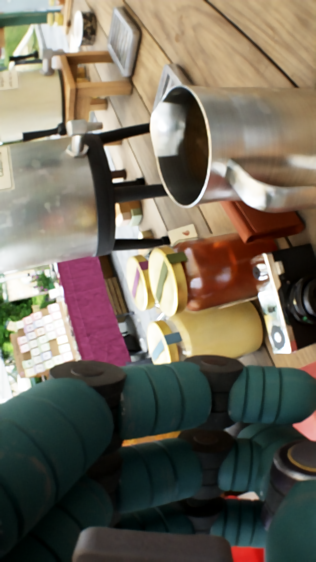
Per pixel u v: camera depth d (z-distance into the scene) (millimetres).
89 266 4343
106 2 872
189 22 531
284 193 235
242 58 441
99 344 3903
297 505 104
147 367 141
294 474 122
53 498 79
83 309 4074
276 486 128
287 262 394
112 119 1007
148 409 127
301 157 286
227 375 144
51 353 4282
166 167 344
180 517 148
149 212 877
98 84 788
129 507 128
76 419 99
